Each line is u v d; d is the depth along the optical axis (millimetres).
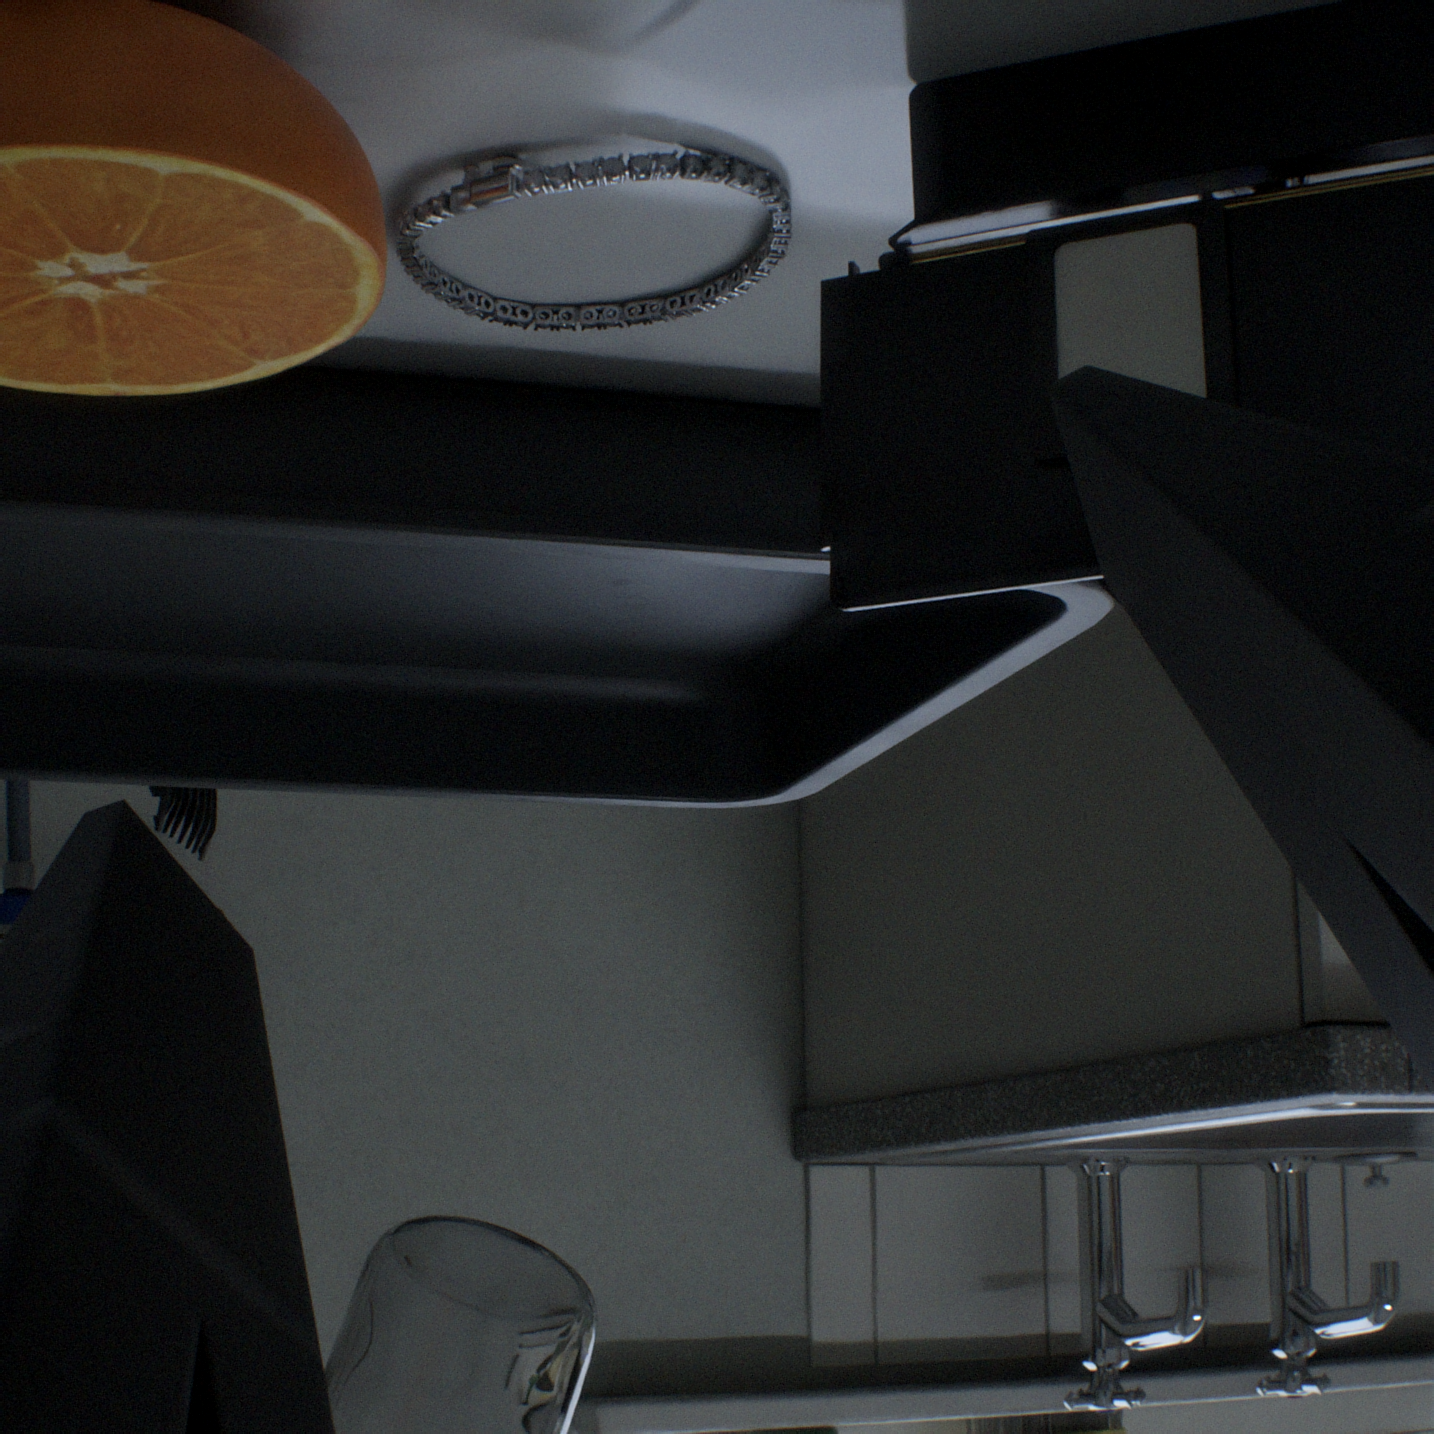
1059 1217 1890
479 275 371
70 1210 67
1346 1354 1998
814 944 1820
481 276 372
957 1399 1773
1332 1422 2151
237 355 314
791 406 430
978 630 484
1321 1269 1996
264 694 582
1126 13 294
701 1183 1765
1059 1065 1525
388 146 327
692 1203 1759
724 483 416
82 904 76
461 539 396
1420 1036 74
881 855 1743
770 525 416
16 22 264
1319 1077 1286
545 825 1766
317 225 278
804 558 410
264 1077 86
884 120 323
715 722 612
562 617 547
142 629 549
